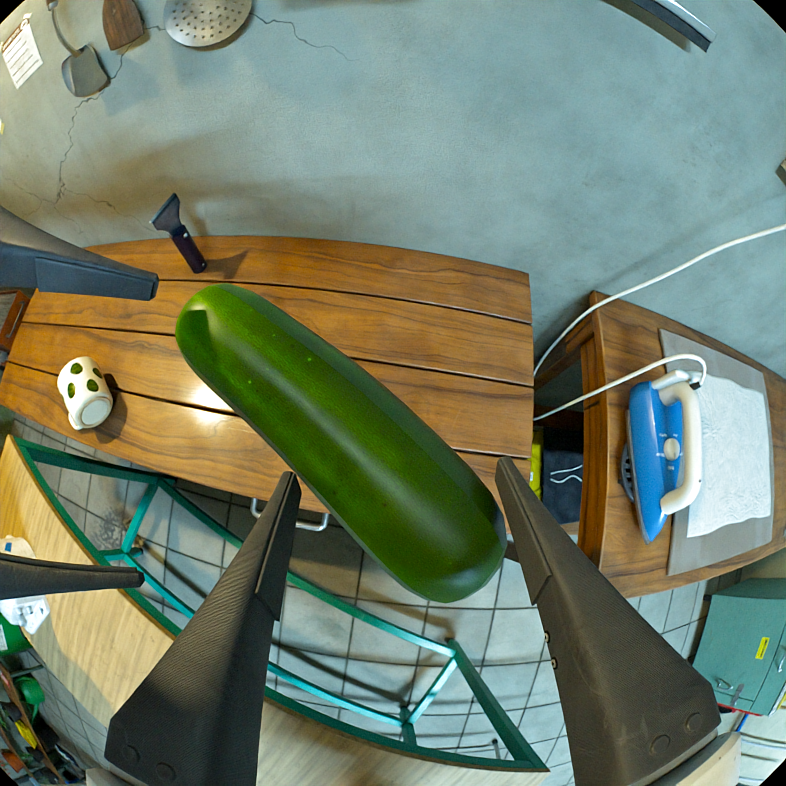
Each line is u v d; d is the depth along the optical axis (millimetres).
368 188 439
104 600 322
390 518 95
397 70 252
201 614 59
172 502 1102
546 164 340
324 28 198
